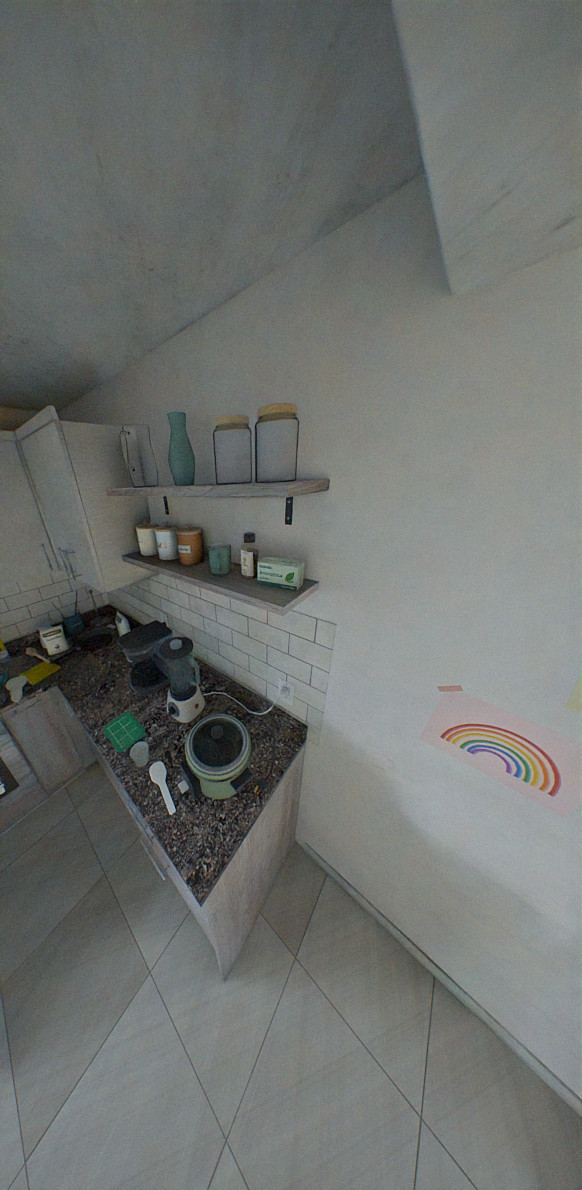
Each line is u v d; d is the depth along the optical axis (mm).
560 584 475
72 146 366
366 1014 985
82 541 1184
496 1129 804
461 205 289
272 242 535
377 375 548
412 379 514
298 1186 753
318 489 643
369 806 989
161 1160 791
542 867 655
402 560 634
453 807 761
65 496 1133
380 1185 749
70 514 1169
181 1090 880
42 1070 923
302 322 606
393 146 387
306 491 600
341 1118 829
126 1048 951
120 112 335
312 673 955
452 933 926
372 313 521
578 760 539
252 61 300
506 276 405
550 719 548
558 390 408
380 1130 811
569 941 672
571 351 389
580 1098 803
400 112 350
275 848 1151
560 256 370
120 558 1257
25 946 1175
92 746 1693
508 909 754
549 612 496
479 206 292
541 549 476
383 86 326
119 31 275
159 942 1165
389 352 524
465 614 586
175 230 497
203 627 1358
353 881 1223
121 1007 1025
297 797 1232
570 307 378
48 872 1397
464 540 544
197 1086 885
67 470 1017
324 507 718
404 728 781
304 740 1071
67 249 524
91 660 1636
